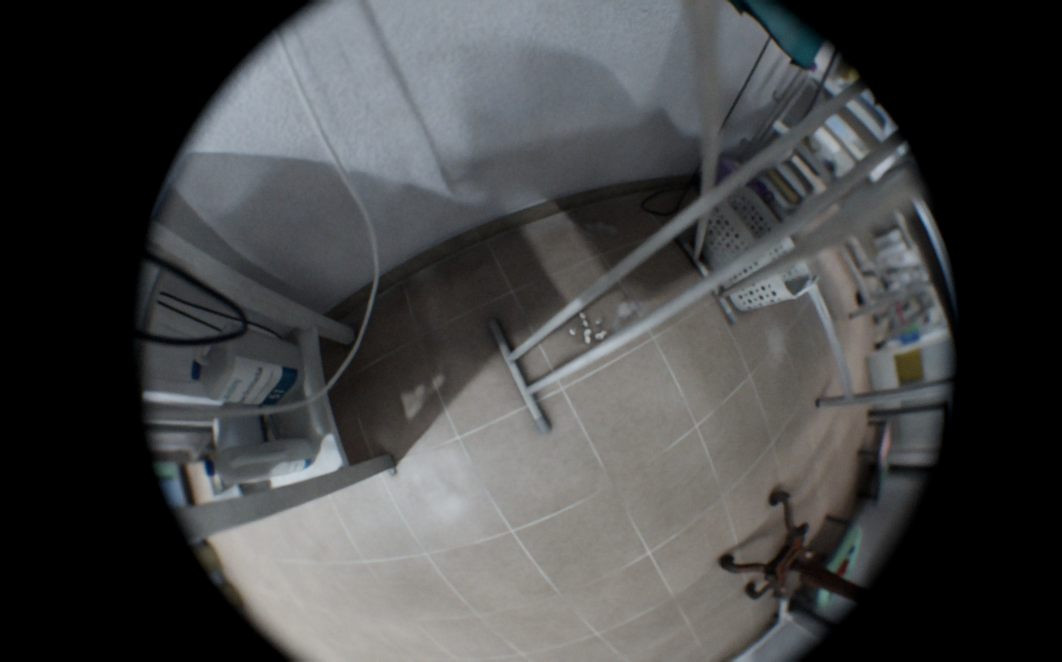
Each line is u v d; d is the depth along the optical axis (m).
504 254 0.719
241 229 0.178
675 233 0.294
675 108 0.425
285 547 0.354
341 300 0.579
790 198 0.622
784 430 0.590
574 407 0.611
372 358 0.621
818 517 0.447
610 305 0.686
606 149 0.553
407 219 0.496
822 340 0.702
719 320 0.691
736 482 0.548
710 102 0.107
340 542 0.436
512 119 0.369
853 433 0.560
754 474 0.551
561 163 0.558
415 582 0.430
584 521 0.528
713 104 0.108
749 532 0.485
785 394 0.628
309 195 0.263
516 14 0.133
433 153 0.367
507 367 0.632
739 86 0.306
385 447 0.556
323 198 0.293
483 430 0.588
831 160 0.308
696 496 0.542
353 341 0.629
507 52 0.210
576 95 0.349
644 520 0.527
